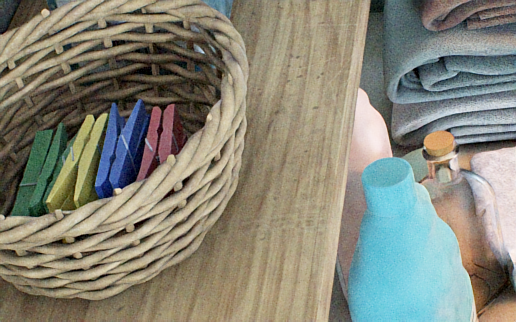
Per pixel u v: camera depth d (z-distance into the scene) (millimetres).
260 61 824
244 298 665
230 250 695
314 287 660
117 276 673
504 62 1555
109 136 732
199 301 670
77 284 673
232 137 692
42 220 631
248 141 764
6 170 793
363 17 851
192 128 777
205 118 773
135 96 802
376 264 1154
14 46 770
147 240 659
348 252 1389
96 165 726
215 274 683
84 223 630
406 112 1639
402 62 1570
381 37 1845
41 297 699
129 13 784
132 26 788
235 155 707
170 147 713
